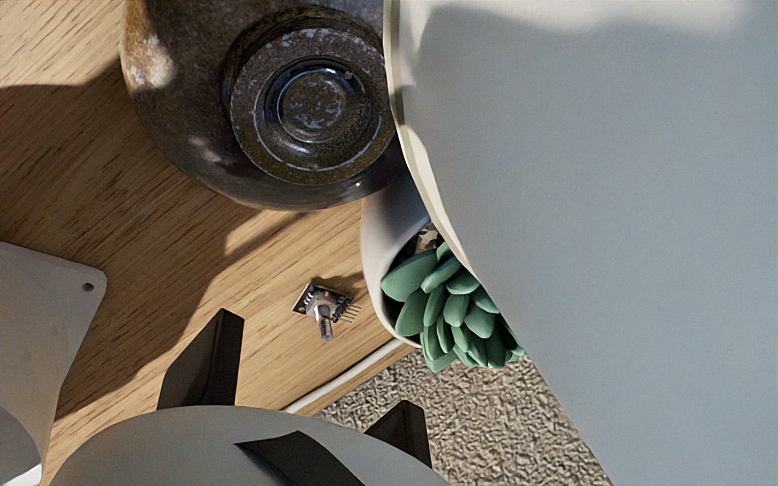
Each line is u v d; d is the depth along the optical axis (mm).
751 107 54
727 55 56
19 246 303
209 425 87
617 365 76
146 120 232
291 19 208
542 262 88
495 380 371
